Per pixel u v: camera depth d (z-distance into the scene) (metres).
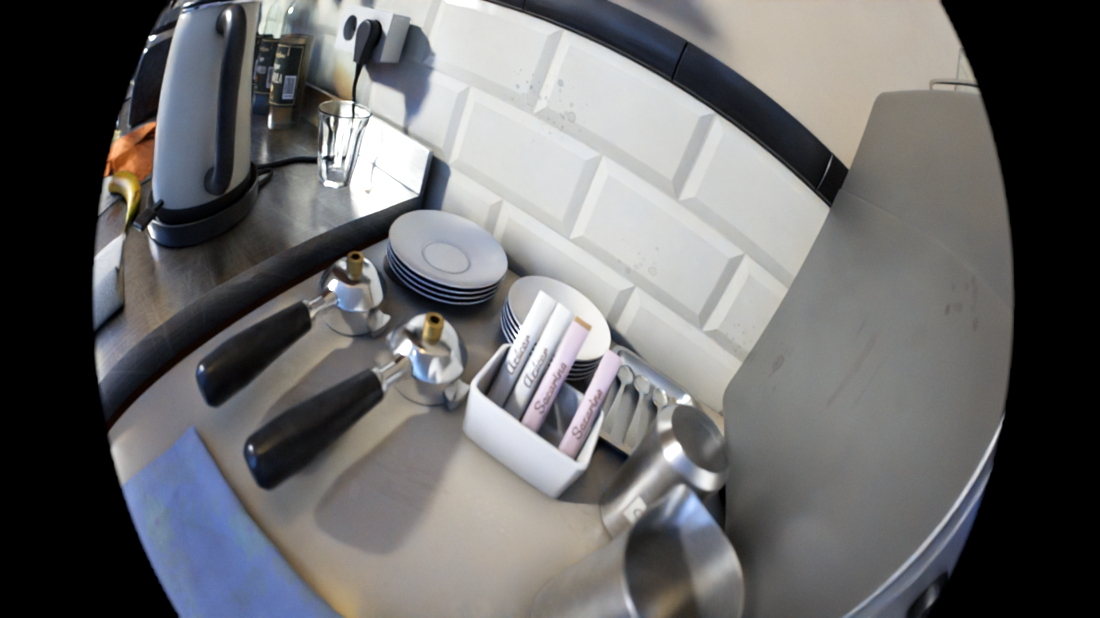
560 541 0.239
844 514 0.119
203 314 0.199
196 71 0.148
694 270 0.407
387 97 0.478
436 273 0.366
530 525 0.241
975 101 0.051
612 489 0.264
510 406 0.283
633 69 0.358
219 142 0.179
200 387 0.139
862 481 0.118
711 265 0.398
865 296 0.177
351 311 0.278
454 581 0.186
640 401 0.378
